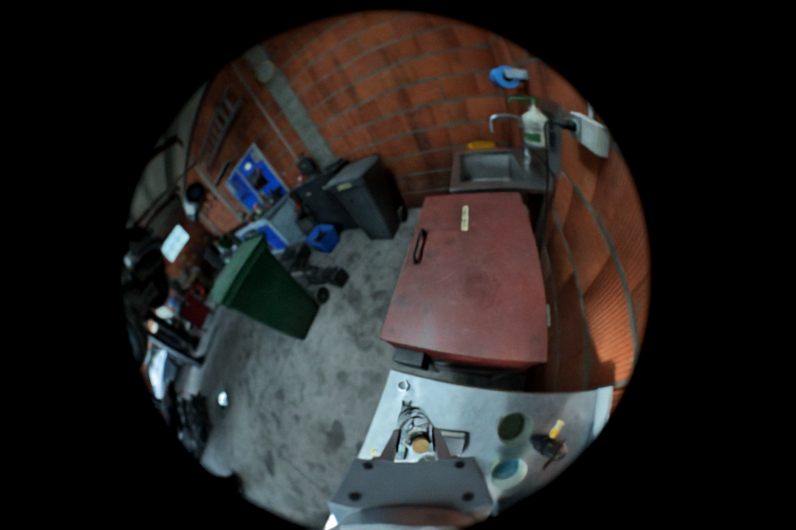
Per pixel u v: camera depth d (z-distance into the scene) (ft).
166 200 12.366
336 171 6.011
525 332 1.136
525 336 1.119
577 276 1.431
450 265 1.810
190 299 9.573
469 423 0.976
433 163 5.688
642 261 0.351
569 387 1.101
